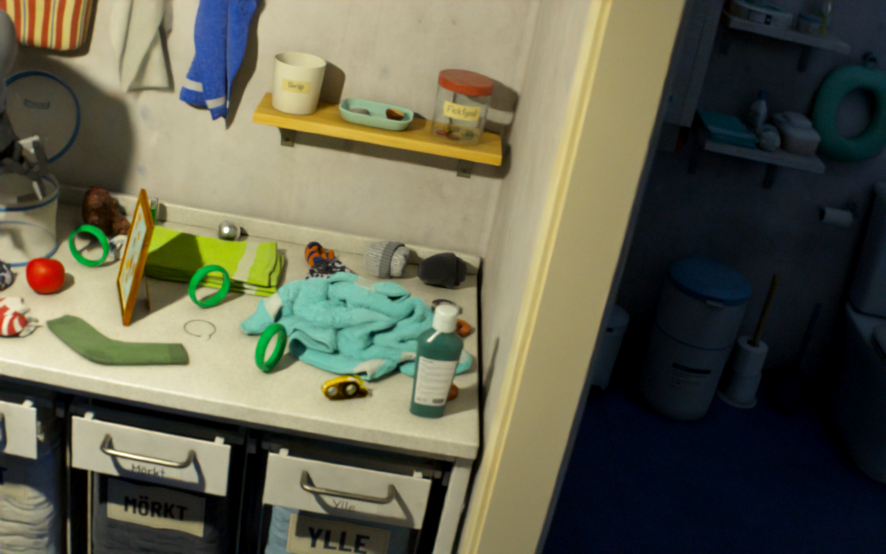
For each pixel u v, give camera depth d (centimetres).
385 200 198.7
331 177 197.0
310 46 186.8
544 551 274.1
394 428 152.7
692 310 327.0
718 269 336.4
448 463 162.6
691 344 331.1
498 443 135.9
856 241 352.0
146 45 183.5
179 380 153.2
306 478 156.4
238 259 185.0
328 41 186.4
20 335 154.1
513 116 190.9
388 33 185.6
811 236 351.6
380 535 170.3
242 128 193.3
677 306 330.1
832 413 361.8
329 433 152.5
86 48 187.3
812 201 346.4
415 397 155.4
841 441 349.1
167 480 159.3
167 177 197.5
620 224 122.4
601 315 127.3
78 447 157.3
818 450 341.6
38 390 161.1
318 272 184.5
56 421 169.1
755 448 336.5
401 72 188.5
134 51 180.7
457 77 180.9
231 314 172.8
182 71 189.0
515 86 189.0
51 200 173.7
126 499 169.0
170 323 166.7
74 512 188.9
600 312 127.2
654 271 358.2
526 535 141.3
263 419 151.8
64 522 182.3
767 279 358.6
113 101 191.5
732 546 288.5
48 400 158.1
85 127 193.6
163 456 157.5
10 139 147.7
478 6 183.3
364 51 187.0
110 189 198.7
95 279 174.5
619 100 116.3
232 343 165.0
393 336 165.0
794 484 321.3
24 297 165.0
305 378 160.1
